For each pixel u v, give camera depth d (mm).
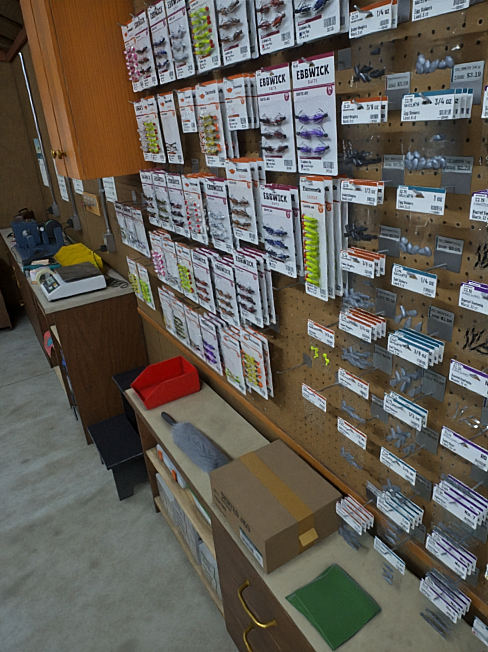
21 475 2486
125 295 2520
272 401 1435
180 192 1407
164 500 2043
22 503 2292
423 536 989
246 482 1208
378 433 1029
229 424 1635
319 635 941
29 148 4426
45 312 2311
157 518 2147
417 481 958
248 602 1235
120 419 2483
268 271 1166
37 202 4617
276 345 1317
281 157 948
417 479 957
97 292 2478
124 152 1651
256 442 1532
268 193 999
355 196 776
